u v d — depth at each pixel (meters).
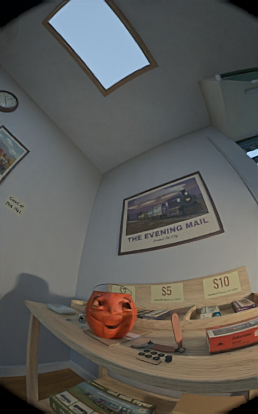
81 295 0.946
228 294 0.438
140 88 1.061
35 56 0.543
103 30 0.488
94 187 1.806
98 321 0.232
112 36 0.555
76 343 0.164
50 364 0.395
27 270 0.696
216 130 1.209
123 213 1.239
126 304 0.350
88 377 0.397
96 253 1.151
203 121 1.309
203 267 0.630
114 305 0.263
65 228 1.184
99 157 1.845
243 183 0.736
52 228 1.046
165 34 0.527
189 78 0.903
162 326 0.310
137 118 1.371
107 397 0.165
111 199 1.511
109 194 1.599
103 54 0.716
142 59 0.780
